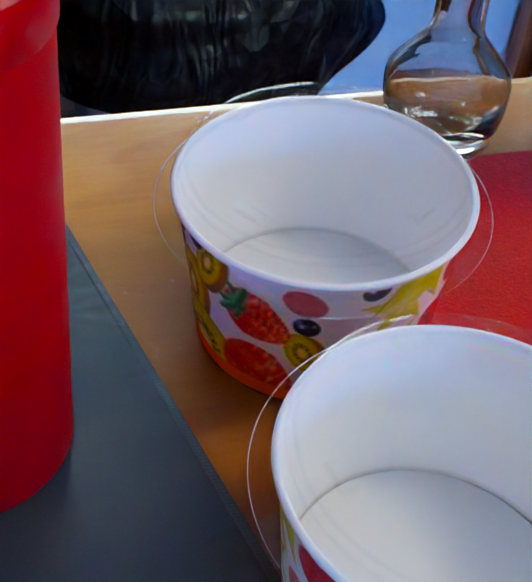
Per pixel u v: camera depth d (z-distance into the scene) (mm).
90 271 467
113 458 397
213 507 386
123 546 371
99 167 523
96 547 370
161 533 376
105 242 485
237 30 1467
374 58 2038
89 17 1435
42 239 316
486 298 476
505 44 2099
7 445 355
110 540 373
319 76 1585
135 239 488
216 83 1494
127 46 1456
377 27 1664
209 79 1486
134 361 432
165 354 440
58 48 1498
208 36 1455
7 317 320
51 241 323
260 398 427
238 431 415
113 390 420
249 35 1477
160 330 449
